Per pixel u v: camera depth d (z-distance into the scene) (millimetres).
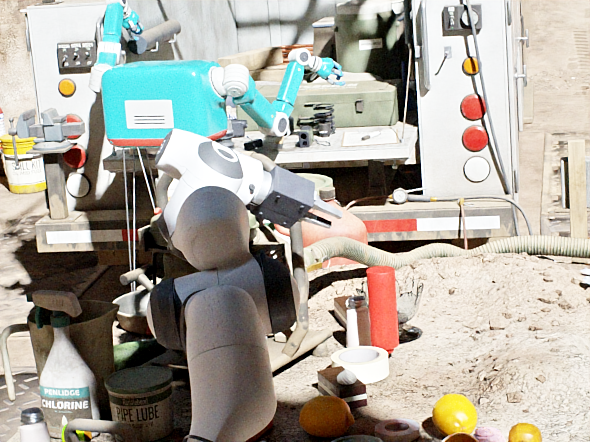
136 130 5219
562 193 3423
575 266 3342
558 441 2377
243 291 1930
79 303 2722
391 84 6103
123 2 5837
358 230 3578
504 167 5856
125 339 3092
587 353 2772
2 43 10231
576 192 3396
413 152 5953
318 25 7260
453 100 5821
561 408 2514
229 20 8176
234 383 1838
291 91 5475
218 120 5239
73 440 2411
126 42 6148
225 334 1871
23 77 10255
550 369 2581
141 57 6368
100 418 2554
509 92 5804
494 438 2287
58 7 5983
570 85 11854
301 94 6022
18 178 9361
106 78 5224
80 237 5983
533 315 2977
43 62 6052
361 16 6813
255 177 2458
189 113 5127
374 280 2762
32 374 5810
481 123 5826
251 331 1888
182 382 2795
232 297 1908
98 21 5926
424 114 5854
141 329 3103
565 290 3056
